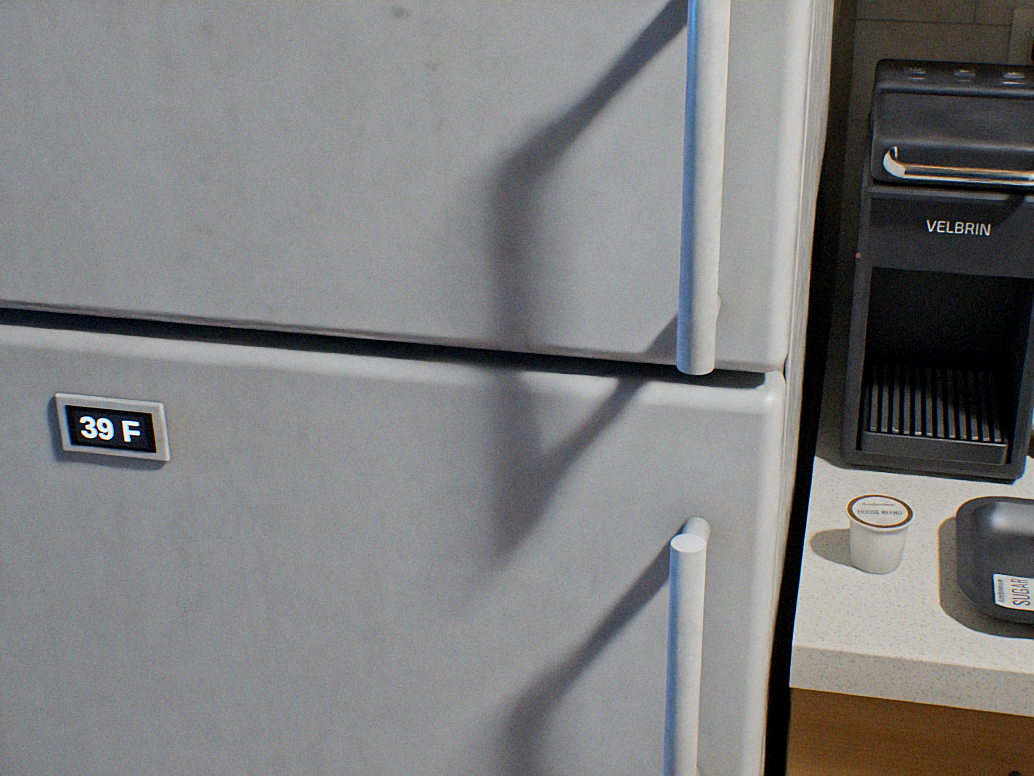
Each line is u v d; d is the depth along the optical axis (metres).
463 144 0.951
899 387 1.410
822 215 1.507
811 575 1.189
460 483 1.056
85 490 1.126
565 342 0.994
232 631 1.153
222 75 0.965
